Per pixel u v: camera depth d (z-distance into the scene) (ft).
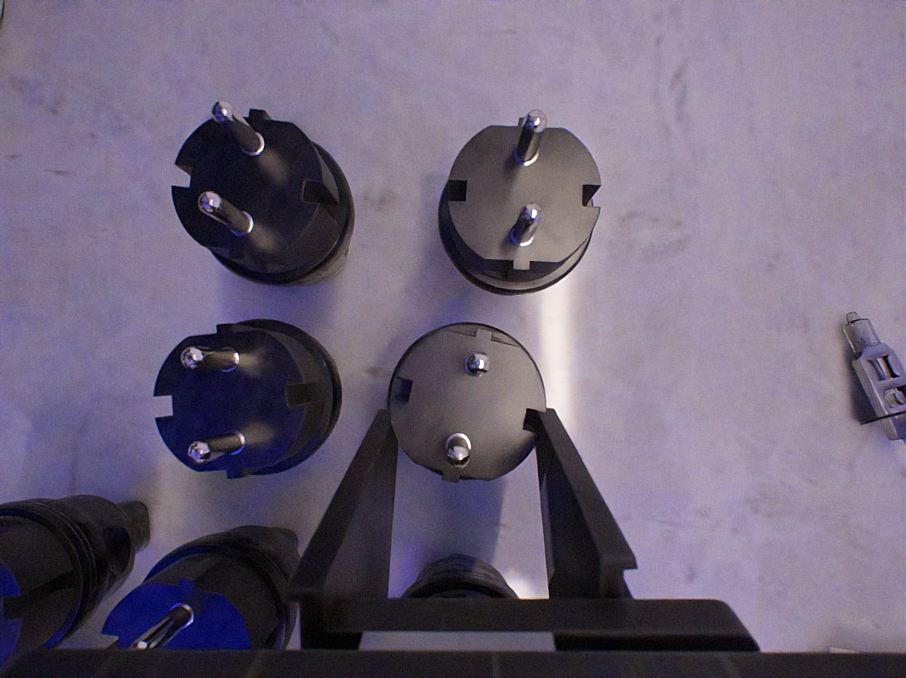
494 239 0.454
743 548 0.693
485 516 0.701
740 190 0.709
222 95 0.727
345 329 0.712
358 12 0.727
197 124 0.726
